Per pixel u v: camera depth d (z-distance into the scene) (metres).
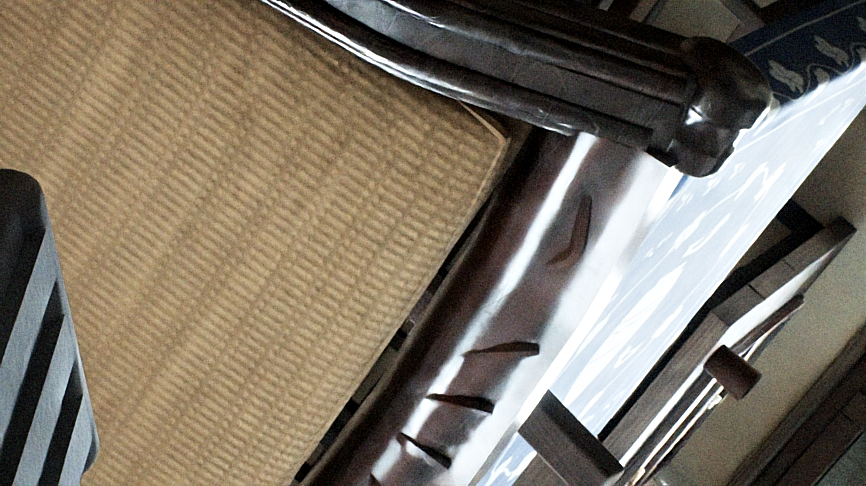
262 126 0.945
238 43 0.935
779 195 2.743
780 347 4.632
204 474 1.033
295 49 0.931
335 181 0.946
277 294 0.978
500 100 0.906
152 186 0.975
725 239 2.636
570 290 0.953
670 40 0.917
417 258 0.956
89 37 0.955
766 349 4.648
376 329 0.979
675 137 0.909
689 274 2.605
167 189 0.973
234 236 0.971
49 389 0.095
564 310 0.959
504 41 0.892
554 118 0.907
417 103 0.925
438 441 1.010
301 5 0.906
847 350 4.502
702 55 0.904
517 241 0.948
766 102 0.907
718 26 4.533
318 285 0.970
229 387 1.007
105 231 0.993
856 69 2.453
